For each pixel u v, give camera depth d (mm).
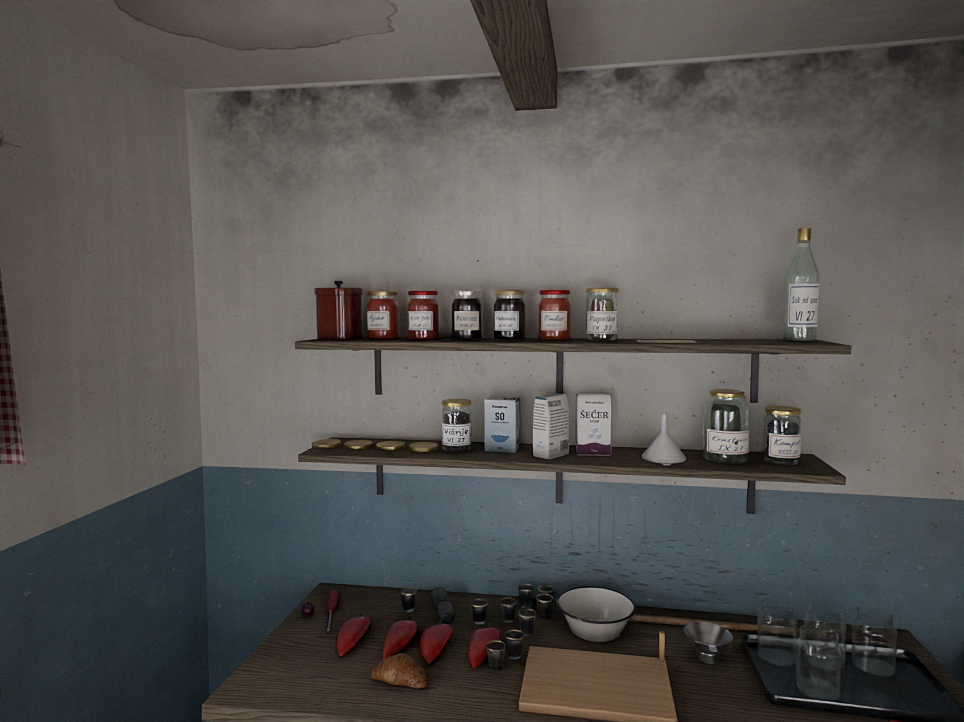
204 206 2086
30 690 1540
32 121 1522
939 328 1763
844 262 1787
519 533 2006
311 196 2024
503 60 1505
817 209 1786
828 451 1836
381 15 1526
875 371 1798
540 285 1929
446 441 1853
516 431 1858
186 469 2084
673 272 1863
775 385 1844
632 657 1640
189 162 2081
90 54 1691
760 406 1855
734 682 1577
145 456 1896
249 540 2163
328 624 1827
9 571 1476
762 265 1822
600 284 1900
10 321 1466
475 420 1999
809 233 1688
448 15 1526
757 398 1846
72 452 1638
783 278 1816
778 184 1797
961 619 1819
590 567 1978
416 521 2060
